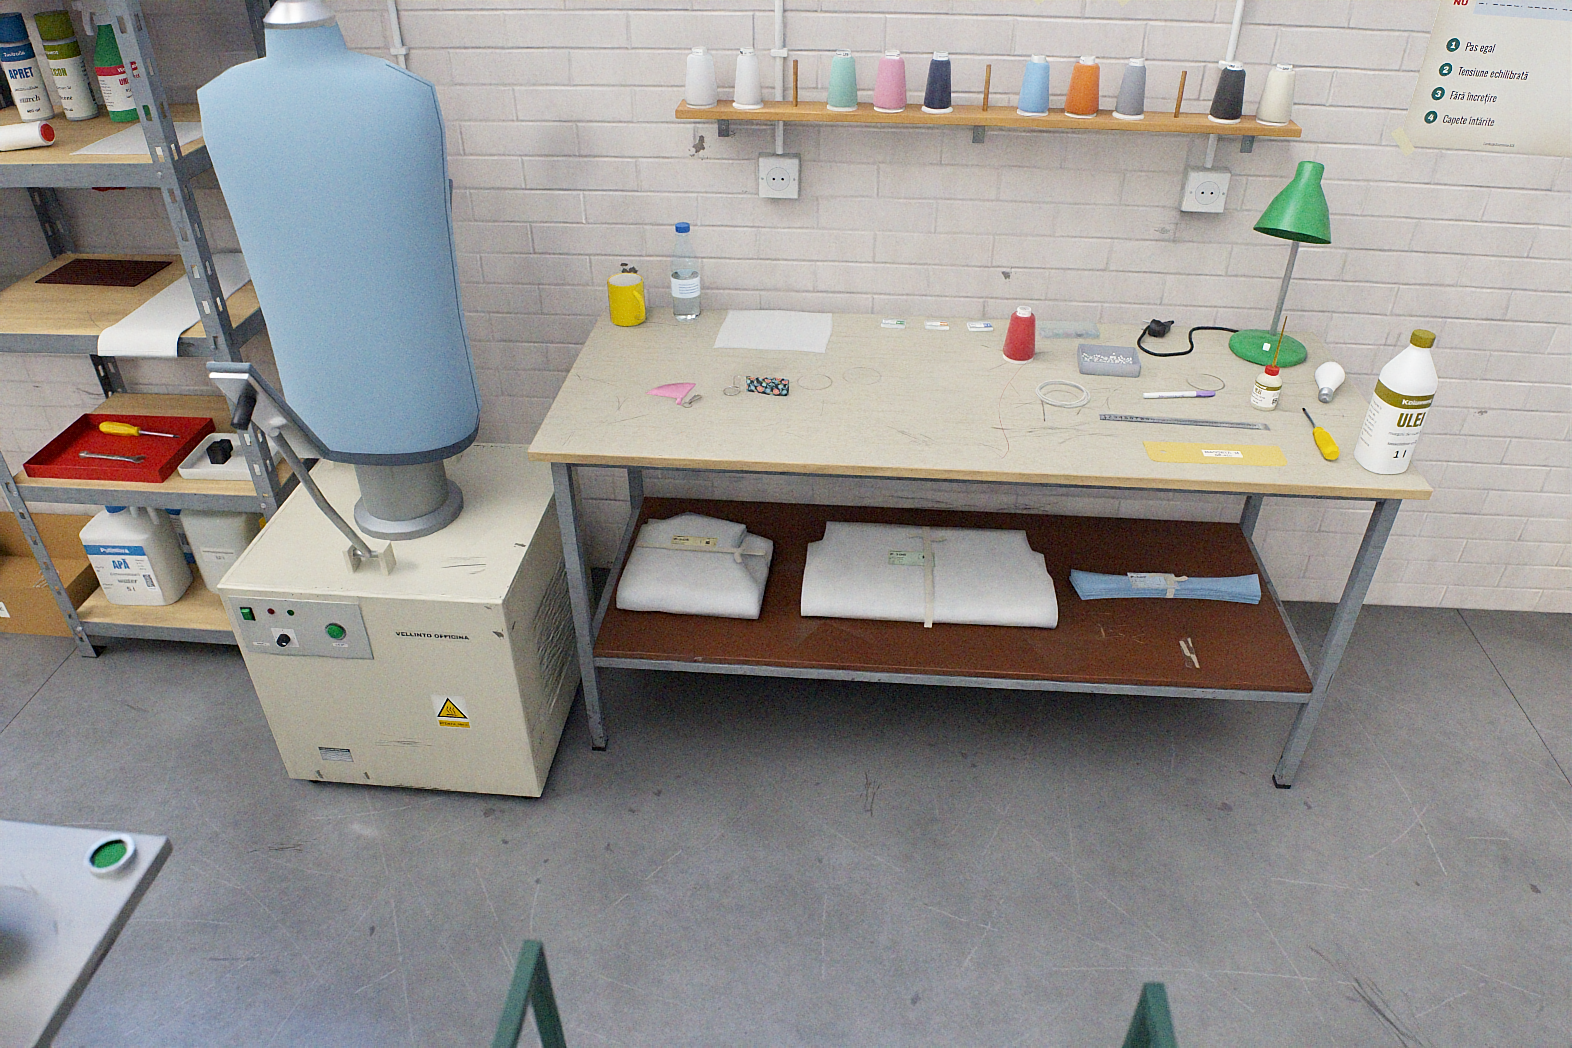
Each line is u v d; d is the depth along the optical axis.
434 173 1.766
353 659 2.070
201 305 2.062
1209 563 2.485
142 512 2.568
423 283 1.835
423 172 1.741
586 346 2.288
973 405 2.073
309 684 2.120
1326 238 1.929
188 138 2.033
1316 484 1.843
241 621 2.034
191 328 2.140
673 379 2.161
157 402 2.677
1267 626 2.298
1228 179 2.196
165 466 2.370
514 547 2.096
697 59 2.092
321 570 2.034
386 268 1.790
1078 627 2.298
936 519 2.633
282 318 1.858
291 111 1.662
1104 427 2.004
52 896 1.118
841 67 2.080
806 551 2.524
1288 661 2.205
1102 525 2.612
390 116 1.677
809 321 2.389
